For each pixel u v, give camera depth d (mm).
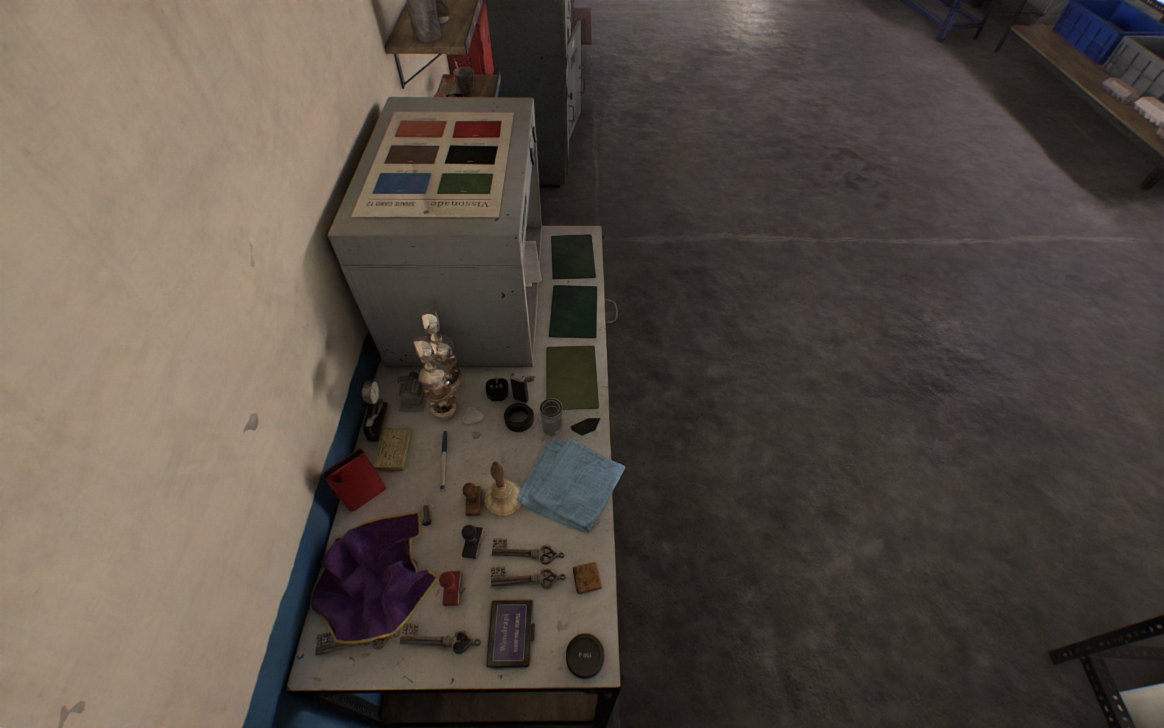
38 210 544
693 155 3525
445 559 1135
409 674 1005
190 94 757
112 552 630
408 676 1003
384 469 1258
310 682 996
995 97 4053
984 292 2776
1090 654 1610
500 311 1273
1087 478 2140
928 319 2656
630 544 1959
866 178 3388
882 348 2539
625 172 3398
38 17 544
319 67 1134
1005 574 1909
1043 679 1711
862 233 3056
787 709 1654
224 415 830
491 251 1135
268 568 947
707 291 2758
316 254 1121
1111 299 2755
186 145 749
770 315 2661
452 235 1104
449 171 1237
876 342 2561
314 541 1111
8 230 516
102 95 617
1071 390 2402
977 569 1918
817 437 2241
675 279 2810
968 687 1695
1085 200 3272
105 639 621
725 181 3351
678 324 2617
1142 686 1702
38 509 544
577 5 5059
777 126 3761
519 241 1118
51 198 558
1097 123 3835
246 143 885
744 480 2118
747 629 1790
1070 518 2038
